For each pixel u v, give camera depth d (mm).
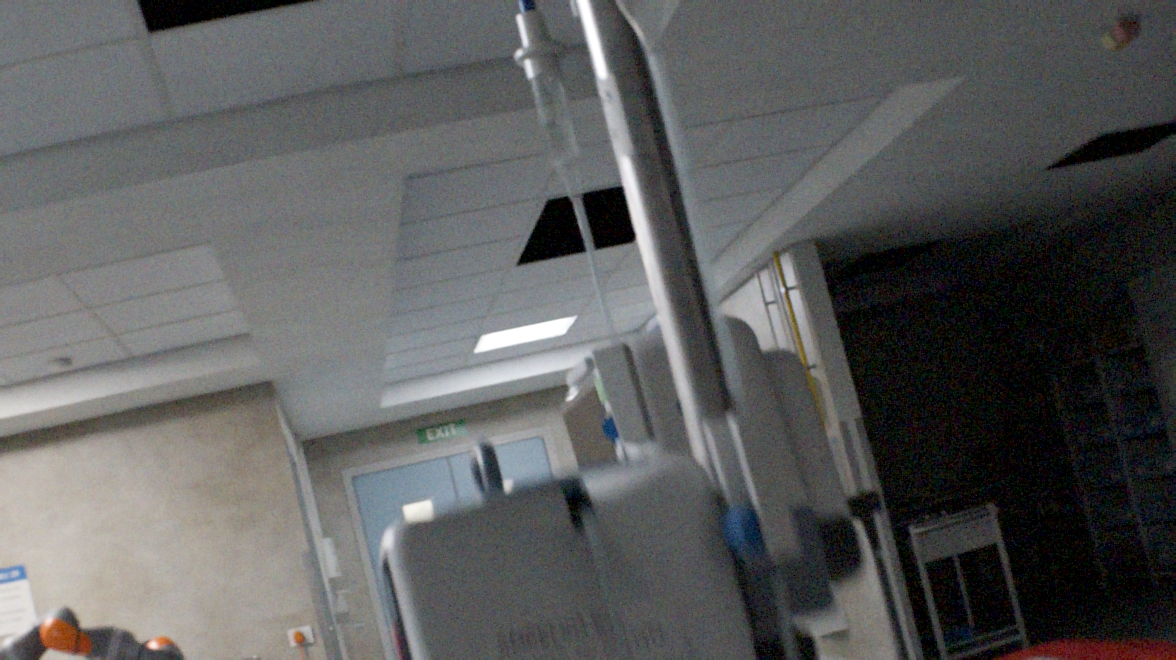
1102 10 4004
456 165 4654
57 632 4650
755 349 1098
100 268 4777
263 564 6946
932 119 4921
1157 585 8578
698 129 4926
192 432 7003
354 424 9889
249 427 7058
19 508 6776
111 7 2798
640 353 1078
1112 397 8754
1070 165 6443
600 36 641
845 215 6392
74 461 6870
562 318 8373
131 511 6877
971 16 3803
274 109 3624
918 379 11038
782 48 3728
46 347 5771
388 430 10271
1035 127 5439
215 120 3592
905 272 10018
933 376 11064
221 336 6480
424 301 6846
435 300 6888
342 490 10135
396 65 3588
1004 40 4112
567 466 10446
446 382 9402
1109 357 8794
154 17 2905
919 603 9646
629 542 515
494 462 580
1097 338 8867
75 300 5109
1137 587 8947
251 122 3608
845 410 6681
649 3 3437
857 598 6905
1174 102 5546
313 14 3132
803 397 1119
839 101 4983
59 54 2945
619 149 638
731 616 517
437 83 3712
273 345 6199
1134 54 4611
